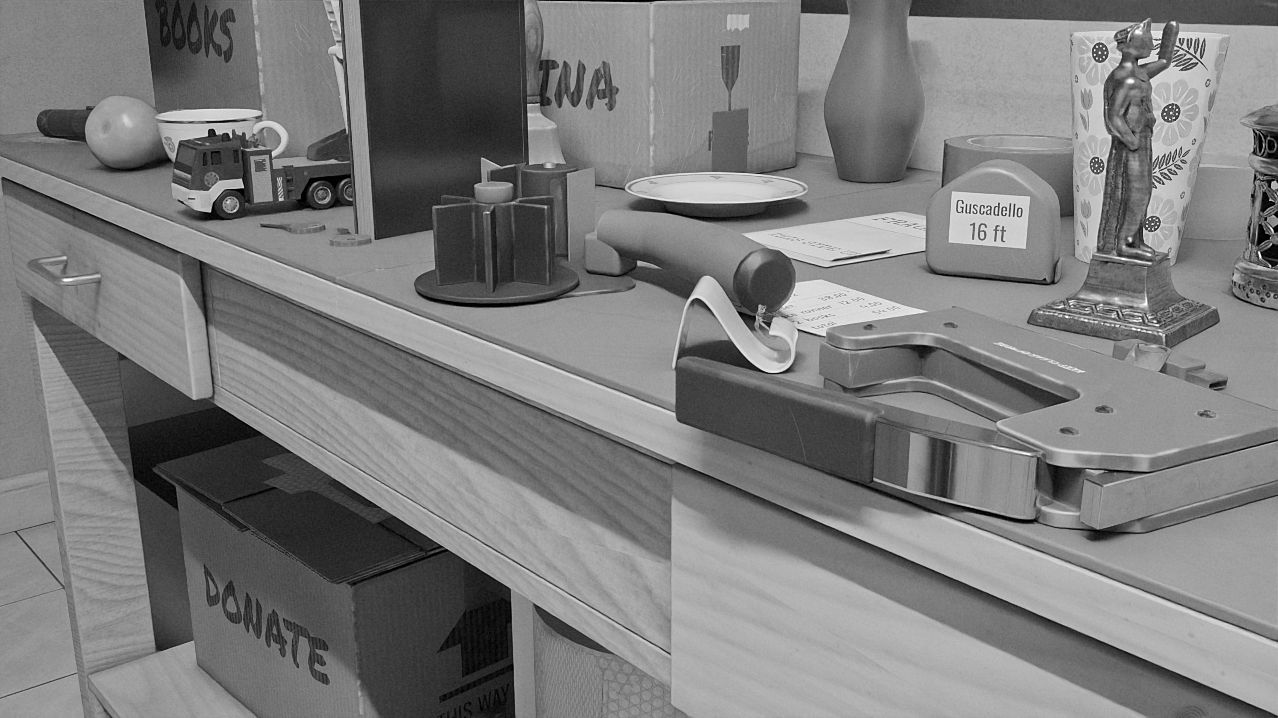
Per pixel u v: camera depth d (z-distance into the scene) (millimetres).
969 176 728
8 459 2434
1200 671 366
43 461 2477
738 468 505
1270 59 916
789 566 509
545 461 669
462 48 879
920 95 1069
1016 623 427
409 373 767
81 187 1107
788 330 573
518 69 920
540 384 604
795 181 992
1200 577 375
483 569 742
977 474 414
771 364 574
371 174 844
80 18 2345
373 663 1270
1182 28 961
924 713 467
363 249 828
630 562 626
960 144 964
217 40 1253
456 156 893
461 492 745
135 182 1100
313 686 1343
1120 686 400
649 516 607
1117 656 400
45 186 1190
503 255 706
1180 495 407
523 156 940
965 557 425
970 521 421
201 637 1559
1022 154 919
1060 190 927
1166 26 629
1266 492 429
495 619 1371
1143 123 615
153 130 1151
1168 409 438
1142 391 457
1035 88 1066
